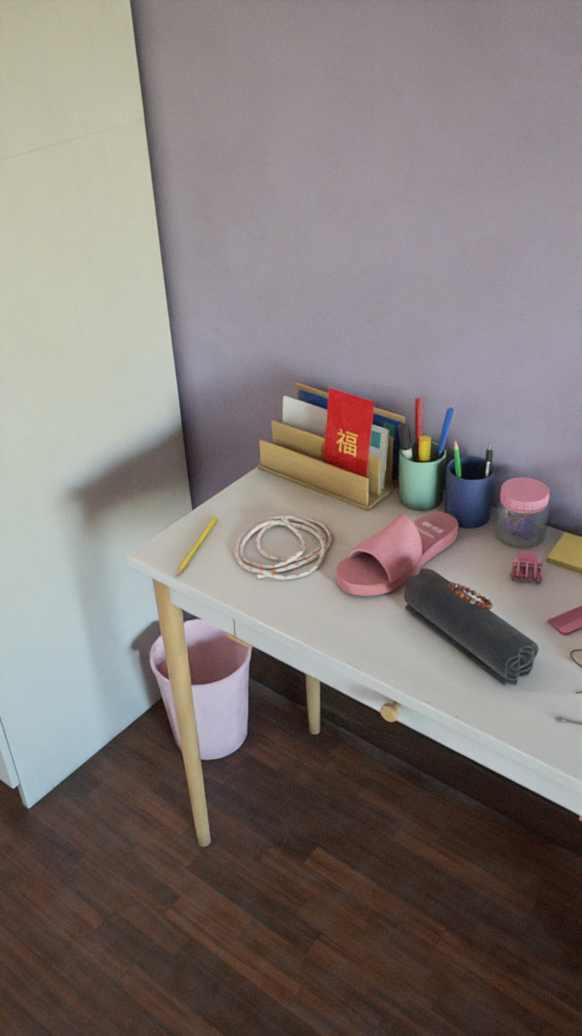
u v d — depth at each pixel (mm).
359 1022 1648
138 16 1601
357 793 2047
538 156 1287
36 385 1691
